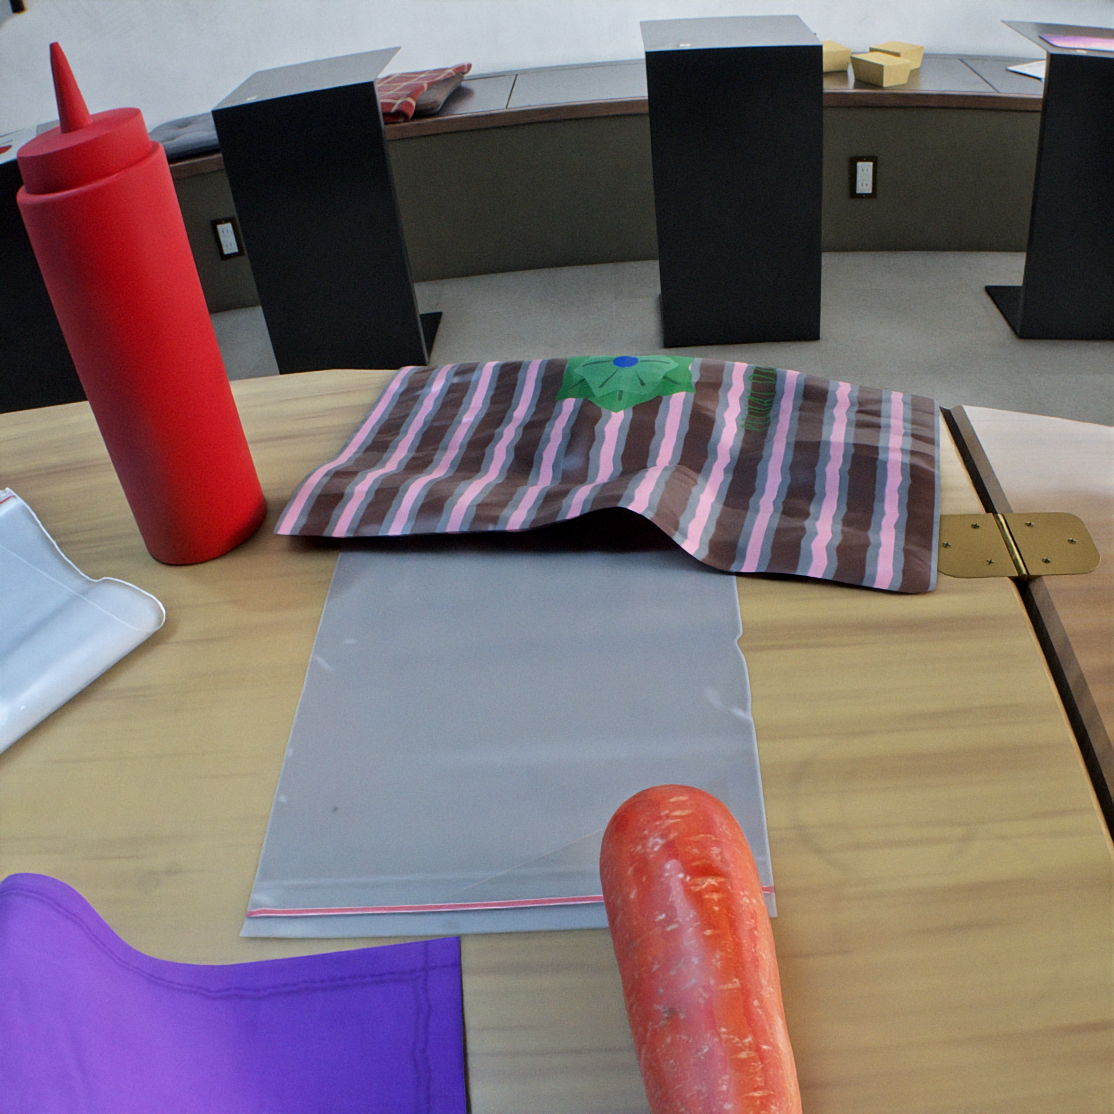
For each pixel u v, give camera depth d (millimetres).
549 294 2701
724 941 247
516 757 340
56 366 2386
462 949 294
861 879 301
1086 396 2234
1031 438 444
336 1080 266
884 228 2739
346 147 2064
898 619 371
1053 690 346
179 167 2516
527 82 2678
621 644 371
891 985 278
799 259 2285
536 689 360
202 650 386
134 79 2713
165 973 285
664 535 411
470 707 356
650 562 400
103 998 251
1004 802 315
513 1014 280
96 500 466
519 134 2535
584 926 297
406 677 368
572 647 372
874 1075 261
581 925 297
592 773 334
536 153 2576
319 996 285
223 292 2809
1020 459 433
